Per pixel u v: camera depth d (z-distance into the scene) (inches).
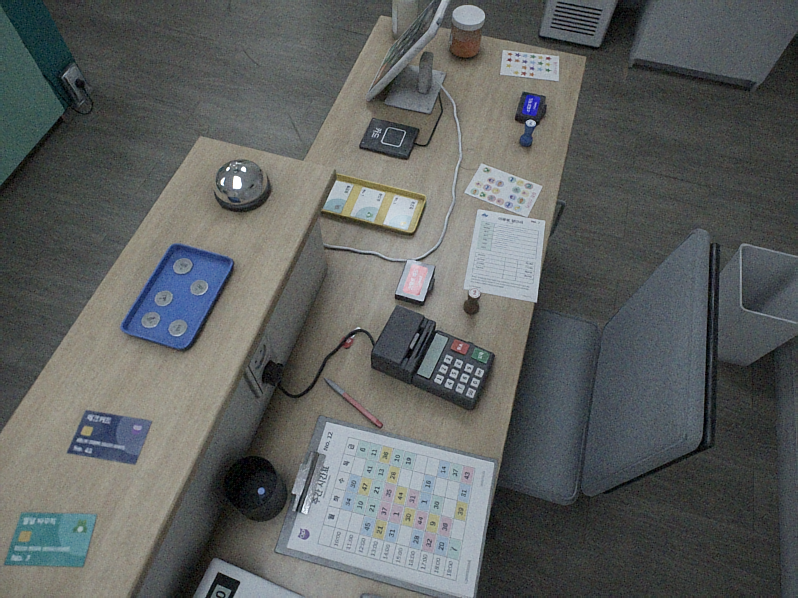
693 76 103.15
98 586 23.96
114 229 84.23
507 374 41.78
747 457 68.41
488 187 50.74
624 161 92.41
